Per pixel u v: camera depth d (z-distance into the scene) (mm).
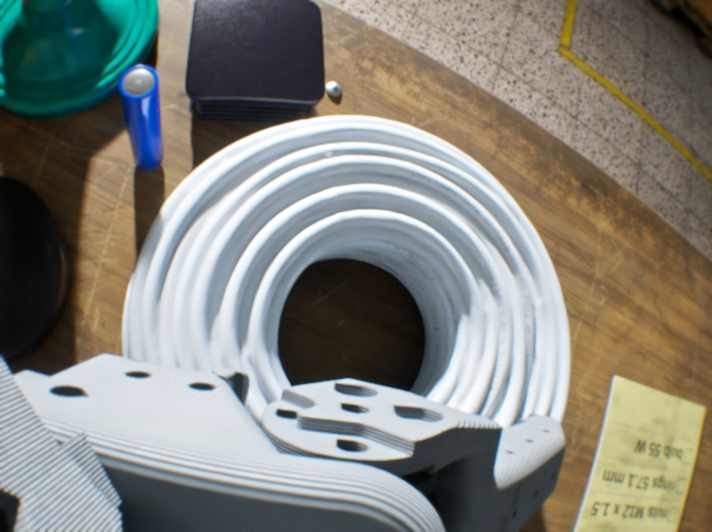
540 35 1530
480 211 192
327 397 59
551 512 239
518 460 78
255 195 169
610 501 249
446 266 189
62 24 187
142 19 220
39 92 199
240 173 172
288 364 218
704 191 1655
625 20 1734
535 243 198
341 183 181
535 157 280
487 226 192
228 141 230
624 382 266
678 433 274
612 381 266
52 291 178
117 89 217
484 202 196
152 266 157
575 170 288
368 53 262
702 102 1800
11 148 199
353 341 228
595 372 264
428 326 213
